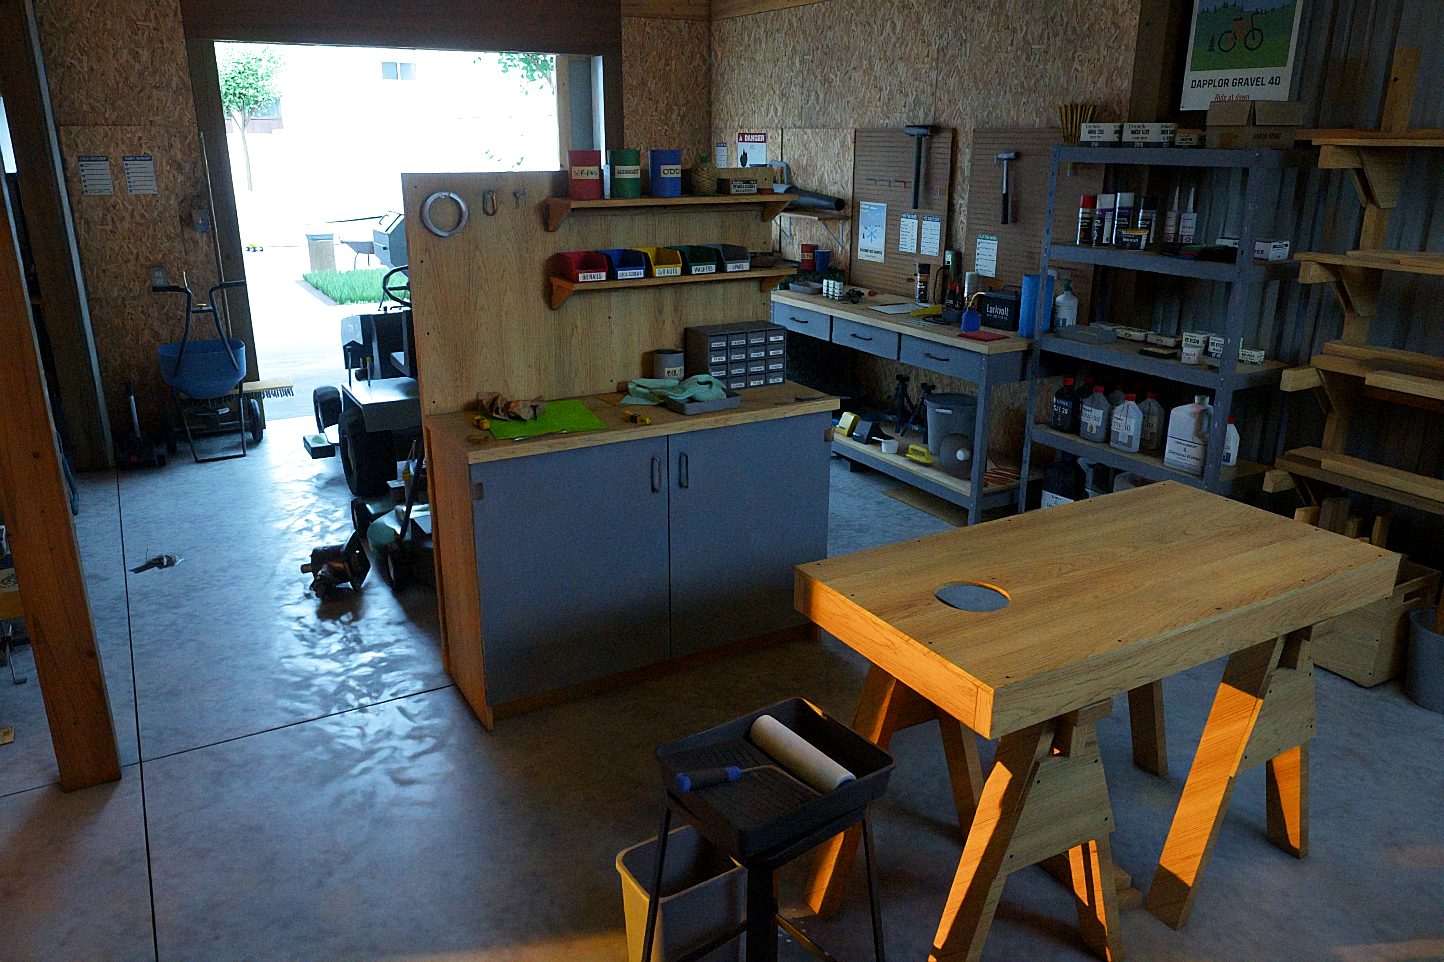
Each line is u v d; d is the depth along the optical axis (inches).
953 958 82.19
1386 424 150.58
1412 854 105.16
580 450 121.23
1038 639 77.09
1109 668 75.97
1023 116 192.21
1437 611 132.28
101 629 151.59
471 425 123.78
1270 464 166.26
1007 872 79.71
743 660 143.28
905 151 220.15
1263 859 104.37
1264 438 167.29
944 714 99.33
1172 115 170.18
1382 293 147.63
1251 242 140.54
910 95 217.62
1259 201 139.07
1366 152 132.71
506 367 131.15
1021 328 182.77
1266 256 148.61
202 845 105.93
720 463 131.34
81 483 214.00
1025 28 188.73
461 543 123.46
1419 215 142.13
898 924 95.67
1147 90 169.02
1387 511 139.50
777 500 137.34
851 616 83.59
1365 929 95.24
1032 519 100.96
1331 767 119.53
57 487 105.87
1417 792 115.05
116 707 131.16
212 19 225.56
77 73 216.53
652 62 276.60
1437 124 138.53
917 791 114.95
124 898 98.60
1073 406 174.49
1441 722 128.73
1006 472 197.05
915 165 215.35
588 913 96.89
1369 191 138.38
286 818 110.12
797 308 224.30
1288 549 93.88
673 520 130.16
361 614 156.53
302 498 205.69
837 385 241.44
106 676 138.58
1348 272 137.78
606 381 138.49
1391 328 147.29
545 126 527.68
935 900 98.67
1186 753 122.14
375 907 97.56
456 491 121.82
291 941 93.44
